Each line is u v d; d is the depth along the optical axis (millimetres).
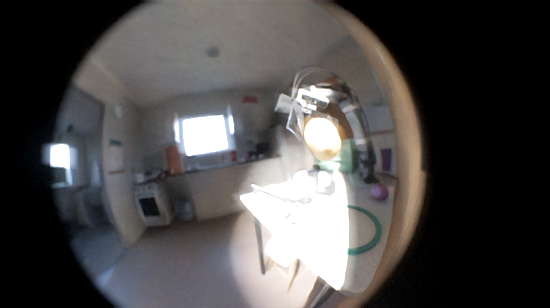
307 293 302
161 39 533
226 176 1736
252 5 339
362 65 457
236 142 2329
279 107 301
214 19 492
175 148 1492
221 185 1712
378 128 452
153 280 435
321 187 435
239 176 1794
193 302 333
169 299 307
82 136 948
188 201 1754
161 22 322
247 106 2051
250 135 2415
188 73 1330
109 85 599
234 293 435
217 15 445
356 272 51
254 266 688
